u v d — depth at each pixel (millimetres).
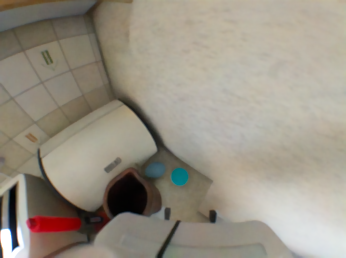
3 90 121
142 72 255
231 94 154
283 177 160
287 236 247
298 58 69
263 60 97
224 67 136
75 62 270
